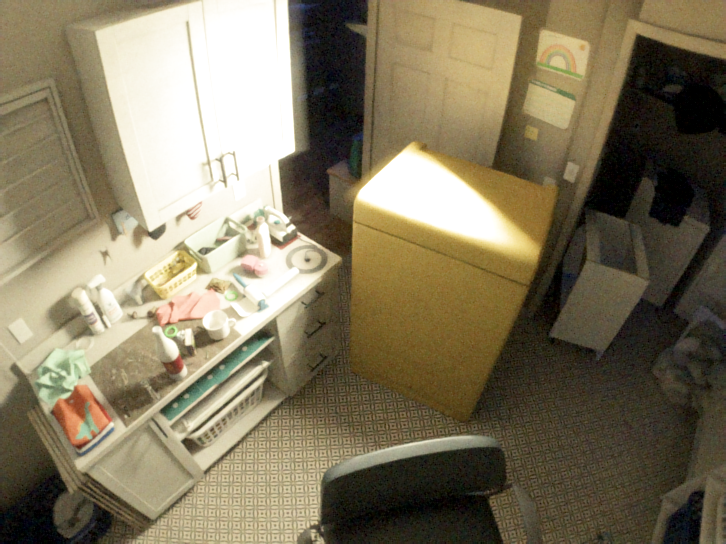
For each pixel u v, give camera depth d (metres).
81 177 1.394
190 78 1.312
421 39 2.237
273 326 2.007
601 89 1.872
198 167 1.540
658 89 2.822
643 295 3.197
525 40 1.992
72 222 1.478
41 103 1.154
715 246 2.593
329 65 5.313
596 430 2.406
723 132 2.537
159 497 1.837
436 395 2.427
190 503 2.046
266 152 1.786
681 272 2.849
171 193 1.495
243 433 2.265
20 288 1.392
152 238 1.801
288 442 2.362
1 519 1.627
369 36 2.497
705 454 1.970
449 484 1.530
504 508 2.085
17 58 1.037
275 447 2.335
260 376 2.377
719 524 1.499
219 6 1.228
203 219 2.088
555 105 2.101
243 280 2.000
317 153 4.683
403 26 2.259
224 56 1.371
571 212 2.383
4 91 1.050
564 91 2.019
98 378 1.564
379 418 2.496
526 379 2.699
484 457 1.496
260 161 1.776
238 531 1.962
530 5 1.851
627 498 2.056
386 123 2.769
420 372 2.364
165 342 1.461
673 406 2.488
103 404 1.484
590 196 4.036
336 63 5.221
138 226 1.783
